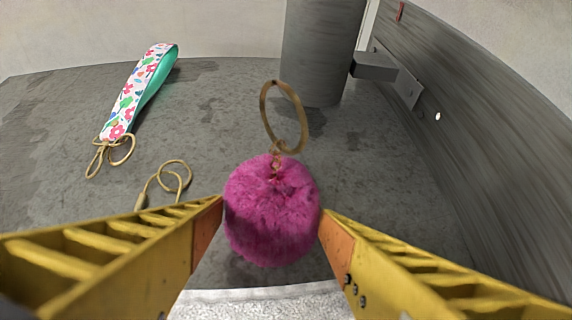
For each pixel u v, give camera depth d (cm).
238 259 15.5
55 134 20.9
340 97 28.5
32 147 19.4
